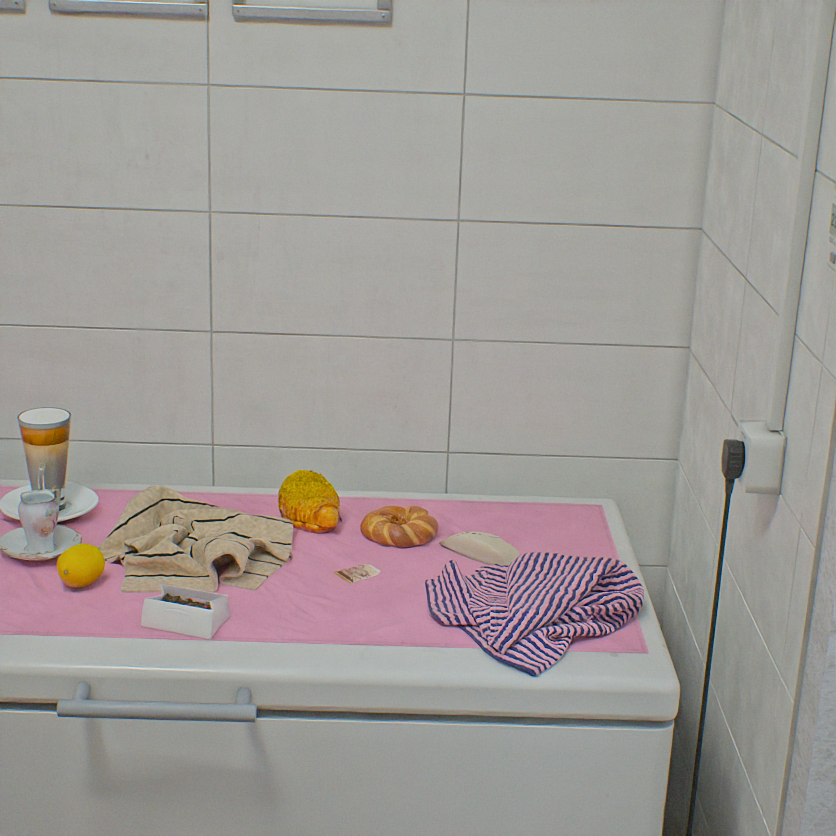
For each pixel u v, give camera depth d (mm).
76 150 2300
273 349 2411
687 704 2333
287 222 2340
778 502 1822
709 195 2290
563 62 2258
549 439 2466
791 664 1740
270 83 2267
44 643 1858
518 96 2276
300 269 2366
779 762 1779
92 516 2240
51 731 1842
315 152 2303
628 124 2290
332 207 2332
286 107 2279
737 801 1983
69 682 1814
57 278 2369
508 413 2450
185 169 2311
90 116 2282
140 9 2218
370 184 2320
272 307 2387
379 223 2341
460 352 2414
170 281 2371
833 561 1614
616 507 2356
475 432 2461
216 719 1764
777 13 1904
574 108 2282
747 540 1974
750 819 1910
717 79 2258
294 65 2258
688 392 2405
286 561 2105
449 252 2357
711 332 2243
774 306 1872
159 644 1866
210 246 2354
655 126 2292
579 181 2320
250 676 1815
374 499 2344
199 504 2199
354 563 2114
